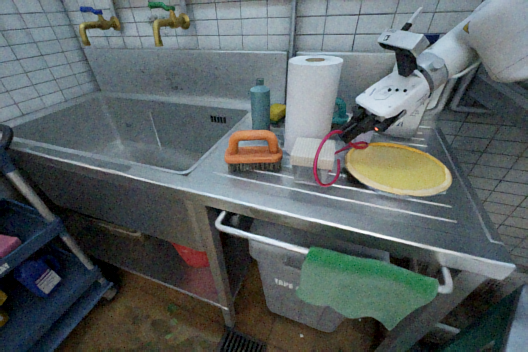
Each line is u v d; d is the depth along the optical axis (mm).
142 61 1069
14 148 761
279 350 1009
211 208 614
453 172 564
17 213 945
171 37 974
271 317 1117
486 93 613
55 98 1116
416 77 443
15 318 920
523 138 746
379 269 402
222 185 555
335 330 1061
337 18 738
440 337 890
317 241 691
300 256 675
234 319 1045
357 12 712
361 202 491
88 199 912
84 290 1005
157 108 1118
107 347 1046
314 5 740
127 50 1064
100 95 1209
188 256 1000
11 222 905
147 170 621
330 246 675
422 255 410
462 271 413
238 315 1131
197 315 1139
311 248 438
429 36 570
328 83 517
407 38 389
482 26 360
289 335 1053
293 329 1072
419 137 704
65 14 1086
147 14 953
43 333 881
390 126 475
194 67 993
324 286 461
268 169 598
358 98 508
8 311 943
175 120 1120
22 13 950
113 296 1206
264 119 718
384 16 695
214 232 661
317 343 1024
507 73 376
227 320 1019
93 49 1133
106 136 1283
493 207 906
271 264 787
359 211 473
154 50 1016
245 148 609
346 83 818
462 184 523
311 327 1075
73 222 1315
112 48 1106
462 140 811
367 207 481
